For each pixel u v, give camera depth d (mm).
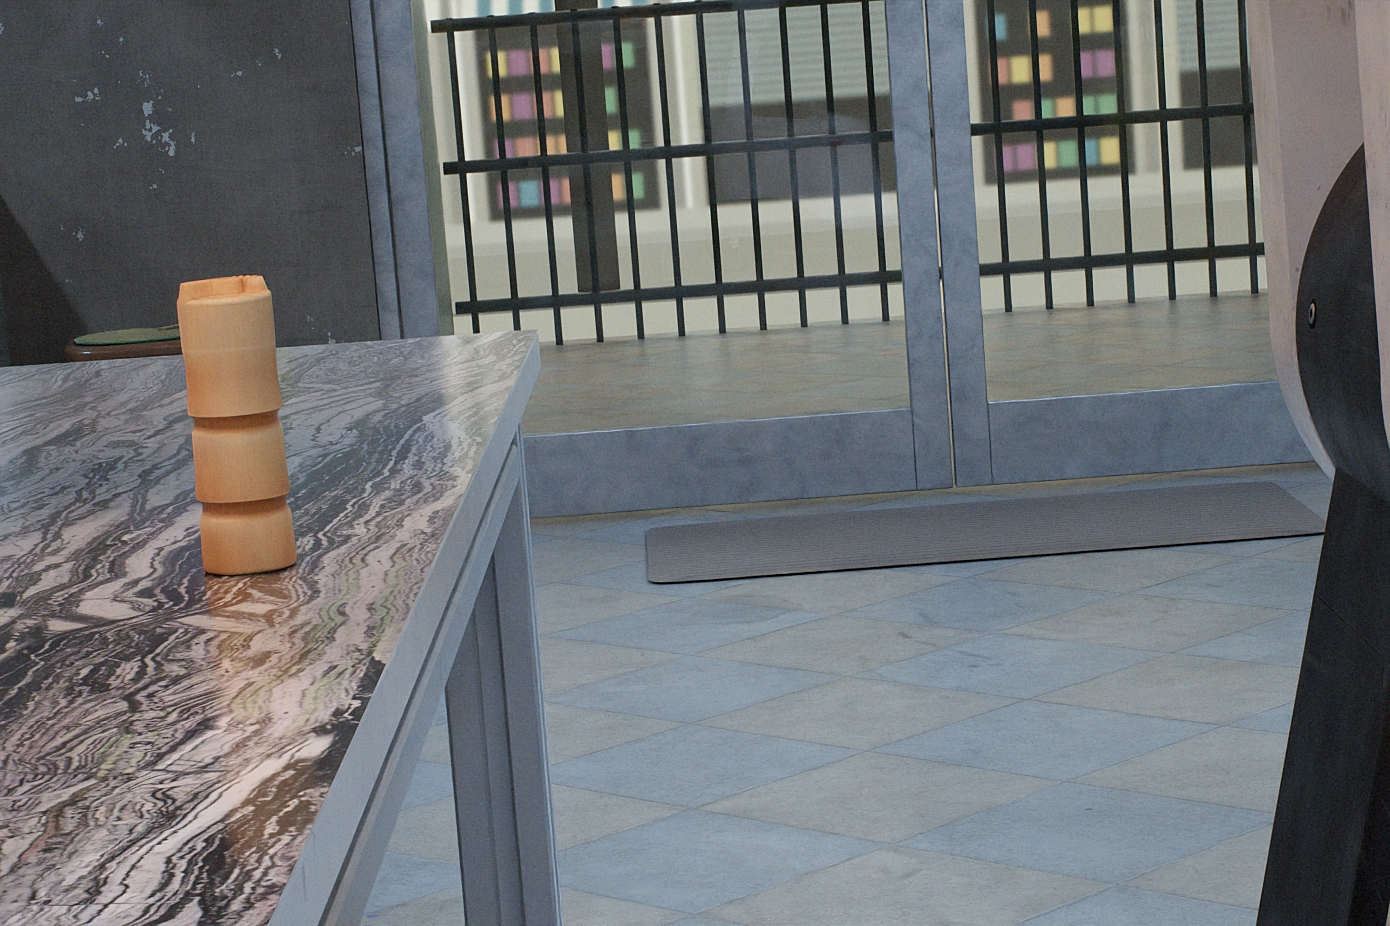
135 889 566
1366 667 826
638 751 4098
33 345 5787
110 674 753
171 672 751
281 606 823
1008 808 3696
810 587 5100
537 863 1431
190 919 545
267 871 572
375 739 710
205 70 5720
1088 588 4931
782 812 3750
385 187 5772
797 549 5396
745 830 3683
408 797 3949
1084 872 3419
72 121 5731
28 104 5726
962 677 4385
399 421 1166
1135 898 3314
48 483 1073
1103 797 3715
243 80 5723
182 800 628
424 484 1011
